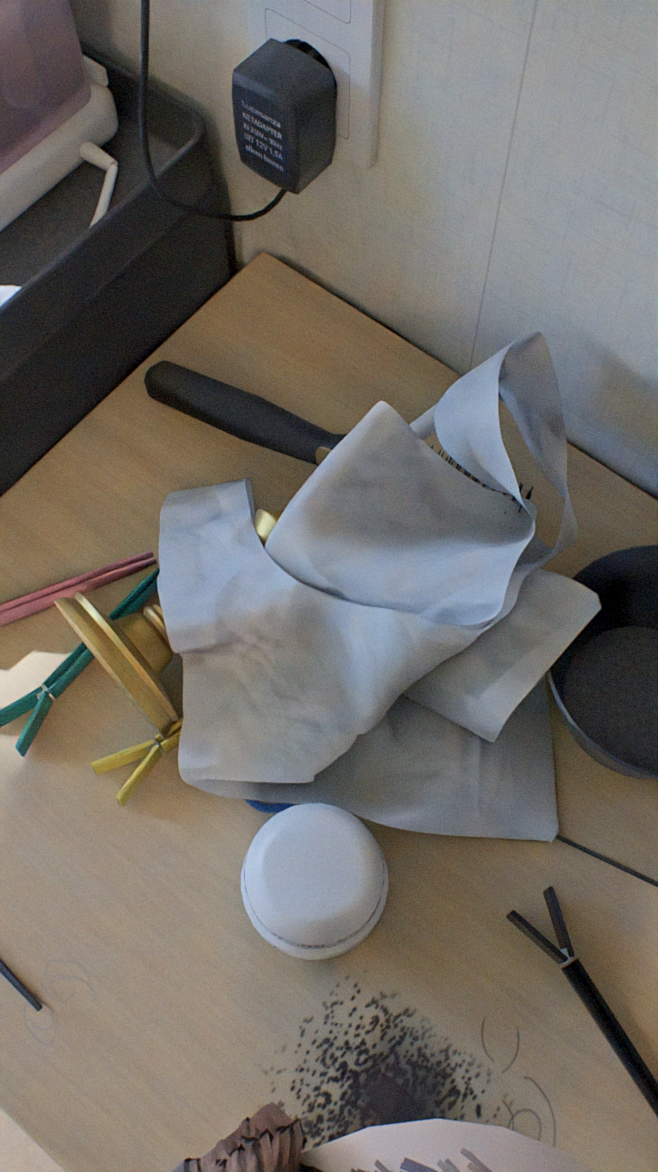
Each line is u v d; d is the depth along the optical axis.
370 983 0.552
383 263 0.693
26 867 0.576
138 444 0.683
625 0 0.455
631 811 0.588
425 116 0.577
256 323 0.721
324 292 0.731
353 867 0.531
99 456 0.679
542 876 0.574
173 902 0.568
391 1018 0.545
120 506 0.665
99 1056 0.538
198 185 0.691
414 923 0.564
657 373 0.606
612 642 0.624
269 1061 0.537
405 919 0.565
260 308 0.726
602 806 0.589
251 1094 0.531
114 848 0.580
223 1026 0.544
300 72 0.574
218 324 0.721
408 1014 0.546
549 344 0.647
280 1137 0.242
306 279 0.736
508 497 0.625
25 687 0.617
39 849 0.580
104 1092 0.532
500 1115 0.527
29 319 0.634
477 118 0.554
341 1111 0.527
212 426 0.666
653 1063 0.537
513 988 0.551
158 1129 0.525
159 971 0.554
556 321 0.628
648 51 0.465
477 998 0.549
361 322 0.721
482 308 0.662
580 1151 0.521
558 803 0.590
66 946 0.559
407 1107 0.528
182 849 0.580
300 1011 0.547
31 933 0.562
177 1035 0.542
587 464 0.677
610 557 0.581
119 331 0.714
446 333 0.704
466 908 0.567
